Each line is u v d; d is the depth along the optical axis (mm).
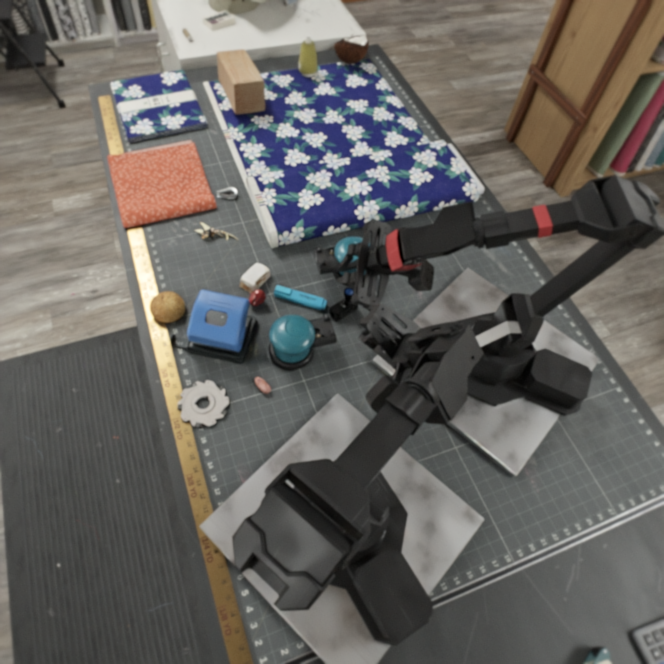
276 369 1053
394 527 875
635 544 911
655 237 703
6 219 2429
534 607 846
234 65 1448
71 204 2506
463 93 3237
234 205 1291
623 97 2285
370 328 701
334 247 1156
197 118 1438
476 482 954
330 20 1754
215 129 1445
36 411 1921
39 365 2022
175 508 1773
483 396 1021
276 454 939
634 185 735
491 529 910
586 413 1046
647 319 2367
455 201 1310
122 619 1579
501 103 3208
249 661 779
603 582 873
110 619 1577
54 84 3015
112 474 1817
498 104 3200
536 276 1234
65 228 2422
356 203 1248
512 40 3645
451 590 852
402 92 1603
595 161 2772
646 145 2698
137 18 3175
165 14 1708
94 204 2516
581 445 1008
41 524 1710
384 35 3552
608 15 2202
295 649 792
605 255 790
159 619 1588
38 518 1720
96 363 2046
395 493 916
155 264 1175
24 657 1508
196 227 1244
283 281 1174
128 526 1728
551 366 1016
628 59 2173
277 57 1663
